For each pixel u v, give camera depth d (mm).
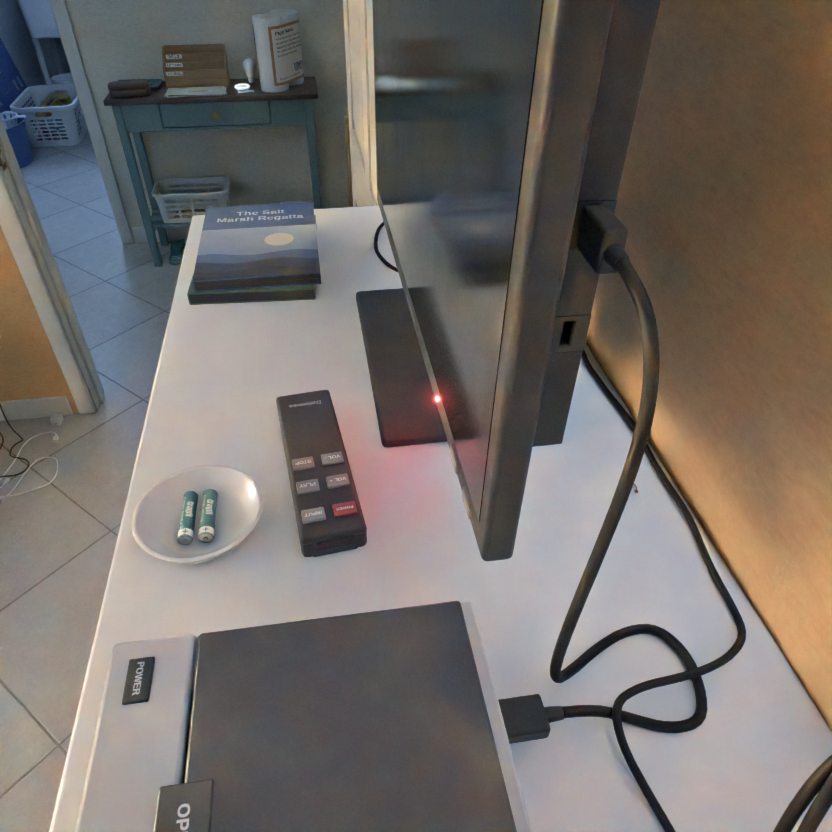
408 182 533
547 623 413
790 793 339
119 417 2387
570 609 312
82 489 2116
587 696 377
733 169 404
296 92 2849
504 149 270
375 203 1403
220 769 302
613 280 582
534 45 225
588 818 329
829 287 337
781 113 360
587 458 527
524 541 462
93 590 1827
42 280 2047
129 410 2418
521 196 255
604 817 330
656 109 486
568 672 376
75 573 1869
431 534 466
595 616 417
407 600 425
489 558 389
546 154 235
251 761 305
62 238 3491
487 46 280
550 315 281
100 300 3010
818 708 374
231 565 445
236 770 302
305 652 347
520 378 301
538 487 502
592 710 358
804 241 352
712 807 334
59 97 4655
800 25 340
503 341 300
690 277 462
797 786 341
